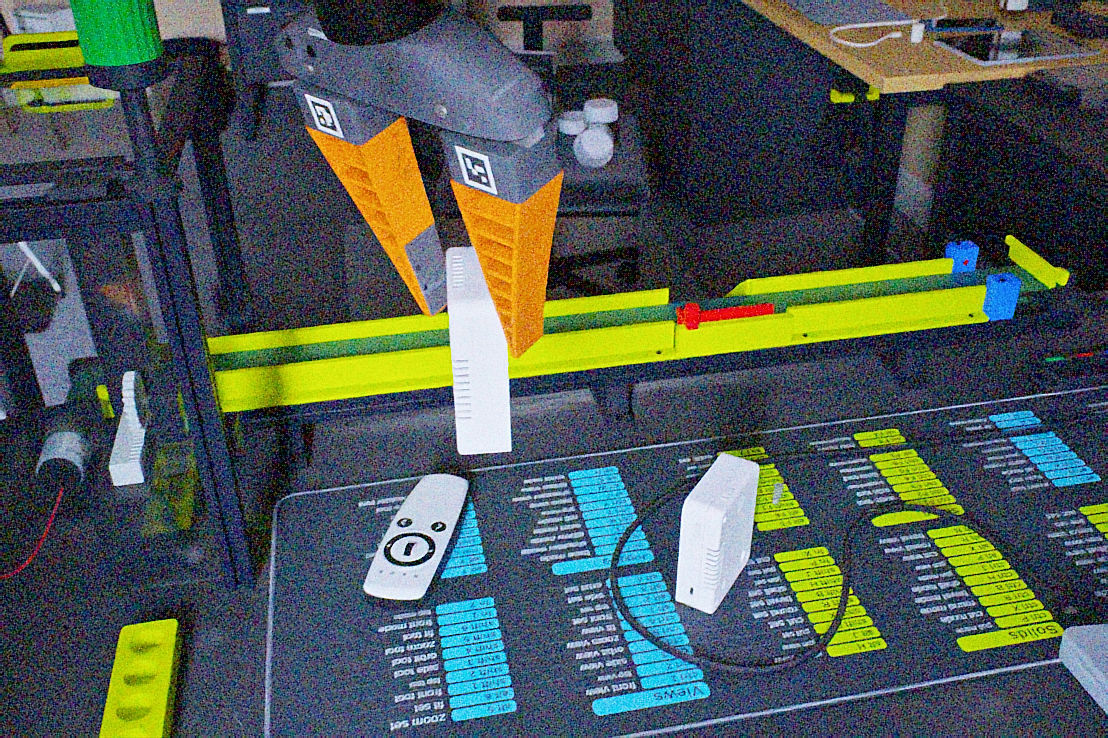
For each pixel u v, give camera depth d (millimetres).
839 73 2964
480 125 405
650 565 782
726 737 655
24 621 747
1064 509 830
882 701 677
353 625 734
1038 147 1557
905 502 840
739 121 2977
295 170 3568
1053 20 2086
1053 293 991
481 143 422
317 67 455
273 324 2665
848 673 692
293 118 4030
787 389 989
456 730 657
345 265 2946
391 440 928
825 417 949
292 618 741
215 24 4231
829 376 1007
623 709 669
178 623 743
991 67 1860
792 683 685
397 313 2705
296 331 922
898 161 1920
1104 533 805
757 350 941
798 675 691
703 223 3134
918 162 3106
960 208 1826
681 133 3043
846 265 2904
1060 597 739
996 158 1706
